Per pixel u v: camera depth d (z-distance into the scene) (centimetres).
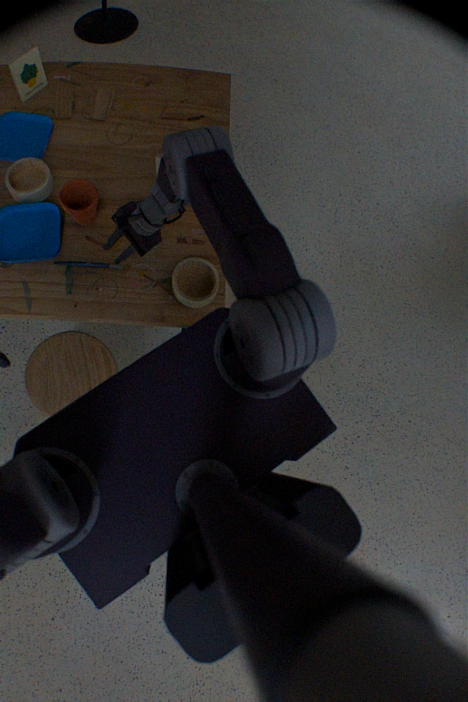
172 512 52.3
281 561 12.4
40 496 36.0
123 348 173.5
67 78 106.1
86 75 107.1
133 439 52.8
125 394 53.5
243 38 208.6
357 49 221.1
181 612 36.4
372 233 200.8
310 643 8.3
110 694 152.8
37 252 97.6
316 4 223.9
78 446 51.6
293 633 8.7
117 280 99.9
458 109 226.6
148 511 51.8
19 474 36.3
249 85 203.5
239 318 43.7
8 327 167.2
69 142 103.2
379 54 223.5
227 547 17.8
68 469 51.0
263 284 42.9
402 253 201.9
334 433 182.7
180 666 158.7
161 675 157.0
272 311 41.7
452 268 205.8
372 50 223.1
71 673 151.7
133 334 175.0
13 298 95.4
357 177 204.6
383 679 6.2
